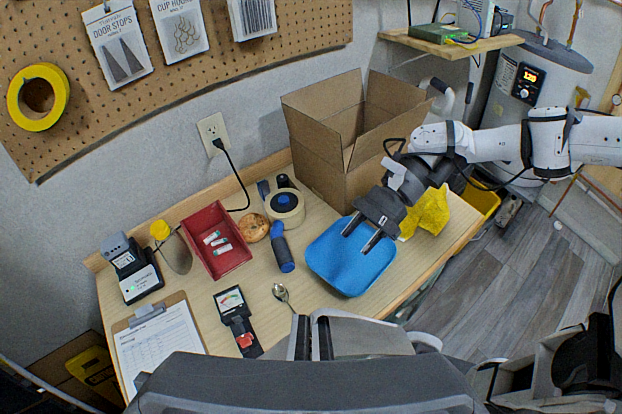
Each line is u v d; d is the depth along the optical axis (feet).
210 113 2.126
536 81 3.277
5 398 1.537
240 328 1.798
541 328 3.941
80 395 2.744
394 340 0.746
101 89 1.418
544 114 1.199
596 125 0.999
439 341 3.697
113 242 1.800
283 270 1.993
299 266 2.122
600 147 0.997
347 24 2.249
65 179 1.610
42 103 1.184
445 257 2.053
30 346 1.967
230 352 1.694
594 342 0.919
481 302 4.551
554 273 4.634
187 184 2.379
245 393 0.216
